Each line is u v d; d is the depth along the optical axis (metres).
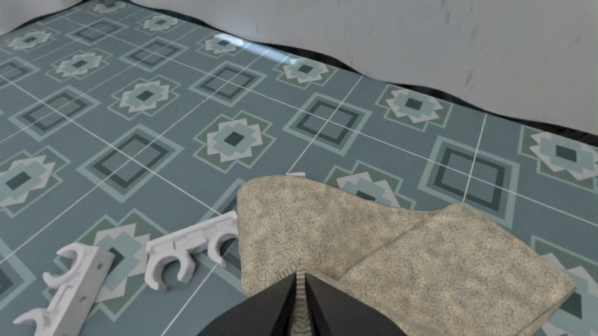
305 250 0.165
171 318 0.185
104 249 0.217
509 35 0.250
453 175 0.252
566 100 0.266
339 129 0.295
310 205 0.187
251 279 0.162
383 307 0.146
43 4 0.503
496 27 0.254
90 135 0.301
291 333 0.118
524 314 0.161
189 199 0.244
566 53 0.235
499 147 0.271
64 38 0.449
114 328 0.182
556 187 0.240
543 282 0.167
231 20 0.419
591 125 0.274
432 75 0.323
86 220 0.234
